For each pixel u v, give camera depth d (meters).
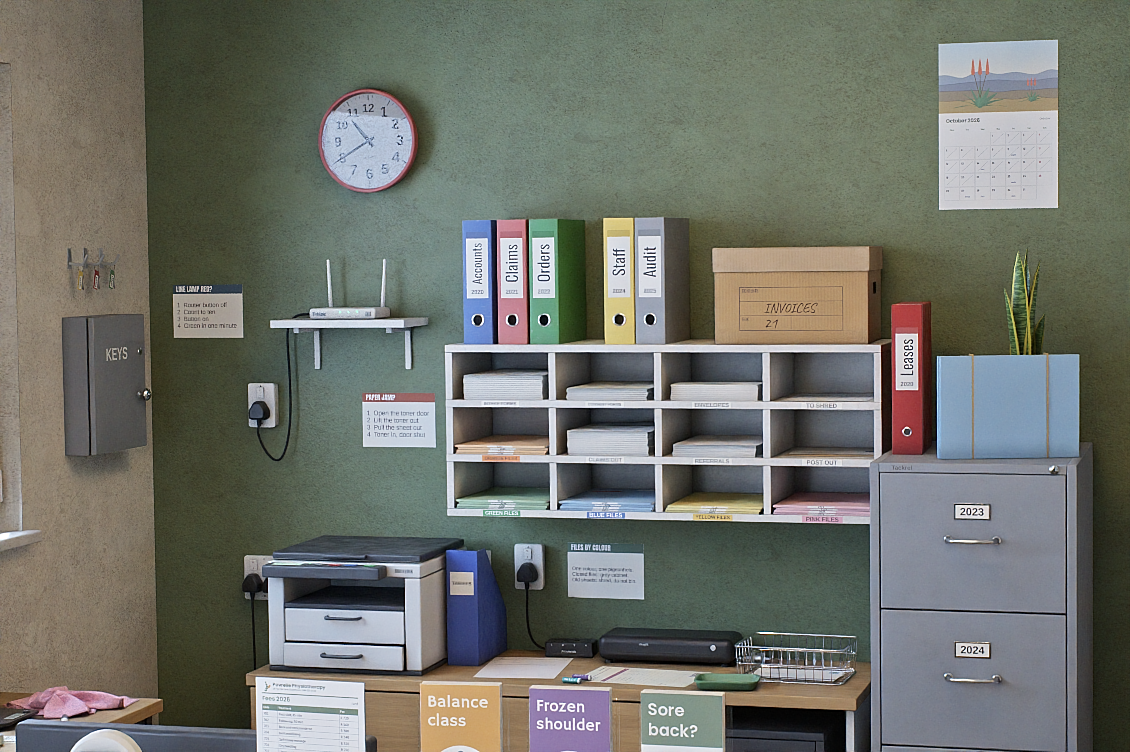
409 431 6.440
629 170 6.233
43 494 6.045
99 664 6.346
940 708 5.452
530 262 6.003
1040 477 5.360
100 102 6.342
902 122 6.031
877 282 5.972
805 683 5.831
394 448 6.456
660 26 6.188
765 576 6.195
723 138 6.159
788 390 6.054
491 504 6.028
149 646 6.638
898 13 6.018
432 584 6.079
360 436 6.481
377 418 6.463
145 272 6.606
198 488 6.622
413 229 6.406
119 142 6.451
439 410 6.415
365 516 6.491
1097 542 5.958
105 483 6.376
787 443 6.043
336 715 2.927
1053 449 5.520
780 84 6.111
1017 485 5.375
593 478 6.297
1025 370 5.508
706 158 6.175
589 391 5.959
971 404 5.510
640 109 6.215
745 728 5.804
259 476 6.570
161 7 6.570
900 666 5.471
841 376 6.100
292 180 6.493
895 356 5.642
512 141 6.316
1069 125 5.919
